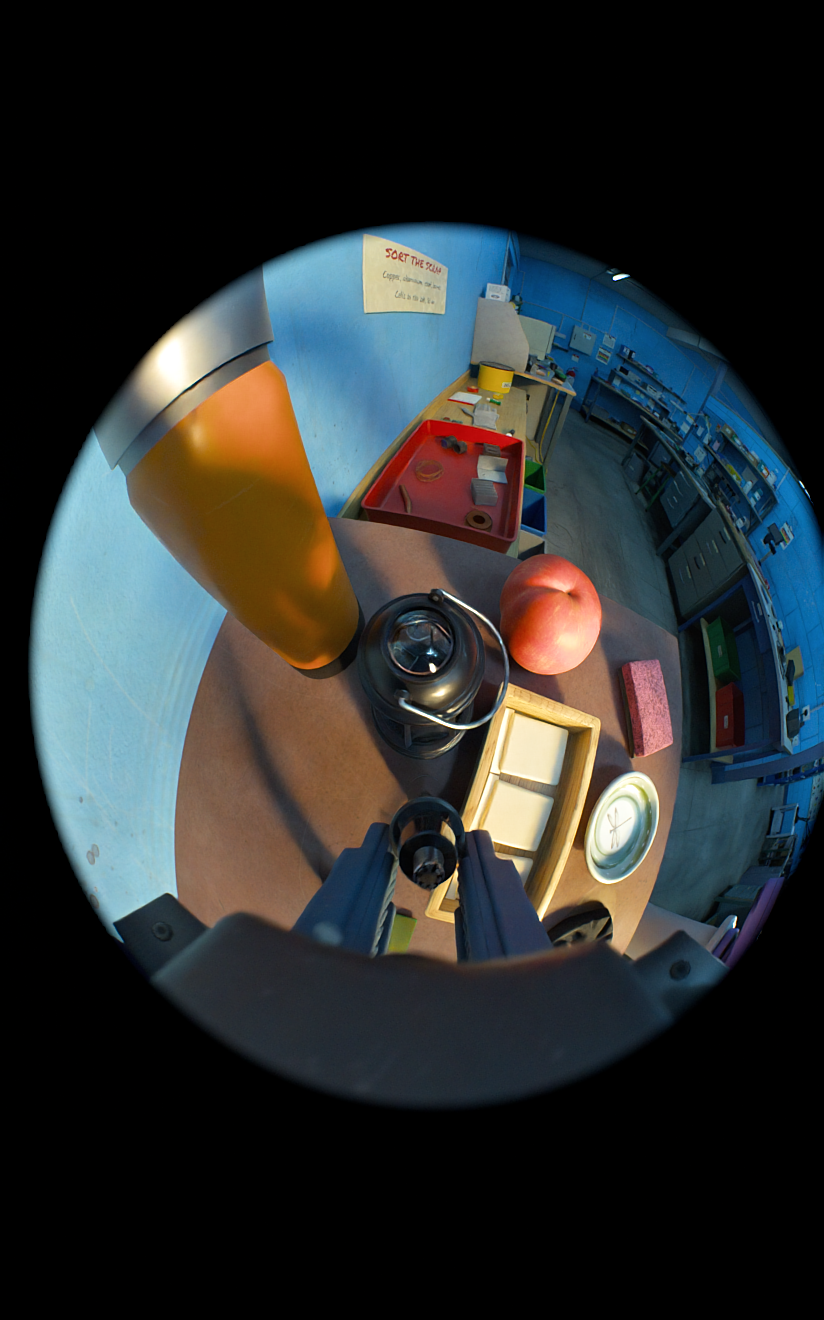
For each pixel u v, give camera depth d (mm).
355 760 185
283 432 56
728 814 873
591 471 1819
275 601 103
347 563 235
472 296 324
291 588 105
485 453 501
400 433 484
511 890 52
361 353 209
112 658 76
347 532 248
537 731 182
